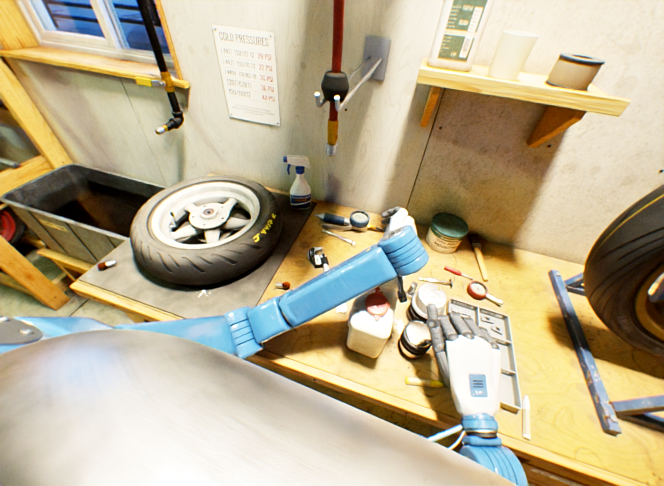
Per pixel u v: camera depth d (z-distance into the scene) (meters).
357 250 0.956
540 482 0.767
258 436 0.088
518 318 0.801
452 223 0.954
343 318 0.763
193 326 0.430
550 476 0.709
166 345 0.123
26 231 1.887
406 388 0.643
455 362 0.517
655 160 0.715
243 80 0.907
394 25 0.695
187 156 1.221
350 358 0.684
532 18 0.612
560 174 0.809
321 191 1.124
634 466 0.561
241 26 0.804
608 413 0.609
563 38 0.618
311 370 0.657
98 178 1.437
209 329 0.467
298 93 0.885
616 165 0.750
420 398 0.629
